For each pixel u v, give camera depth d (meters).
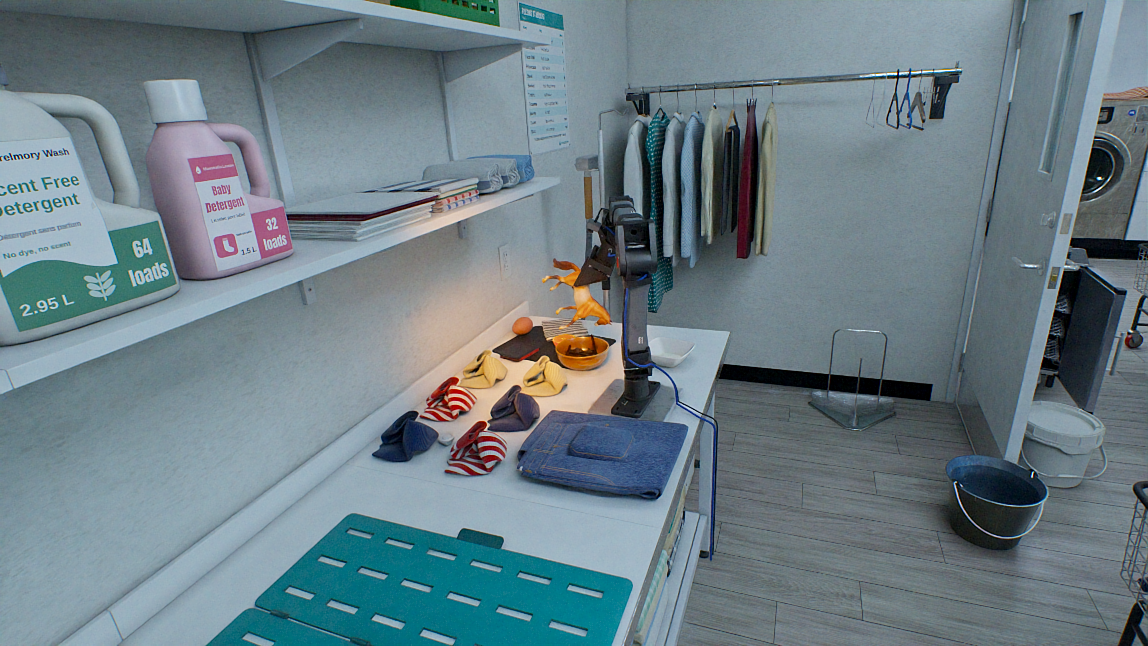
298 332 1.199
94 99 0.820
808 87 2.902
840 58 2.811
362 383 1.391
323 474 1.268
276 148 1.098
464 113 1.715
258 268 0.843
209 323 1.013
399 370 1.519
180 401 0.973
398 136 1.446
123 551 0.902
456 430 1.439
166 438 0.955
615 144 3.076
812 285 3.221
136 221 0.672
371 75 1.341
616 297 3.297
